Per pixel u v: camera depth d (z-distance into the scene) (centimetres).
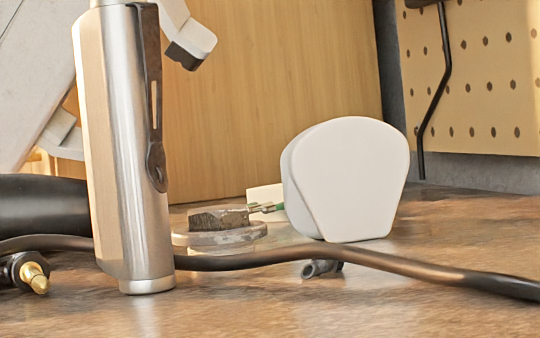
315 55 67.6
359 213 41.4
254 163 66.6
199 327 28.1
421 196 56.0
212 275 36.6
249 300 31.3
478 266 33.1
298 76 67.3
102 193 34.3
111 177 33.9
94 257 44.2
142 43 33.1
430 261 35.1
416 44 63.4
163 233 34.2
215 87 65.6
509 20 52.3
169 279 34.3
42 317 31.5
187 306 31.3
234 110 66.1
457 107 59.1
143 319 29.9
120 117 33.5
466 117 58.1
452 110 59.7
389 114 74.1
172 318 29.7
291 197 42.7
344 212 41.3
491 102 55.1
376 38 74.7
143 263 33.8
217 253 38.6
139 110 33.6
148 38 33.3
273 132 66.9
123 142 33.5
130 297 33.7
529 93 51.2
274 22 66.7
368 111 68.9
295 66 67.2
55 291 36.2
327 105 68.0
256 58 66.4
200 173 65.5
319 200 41.1
